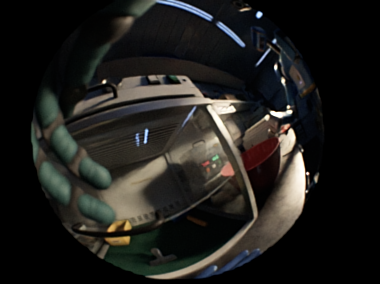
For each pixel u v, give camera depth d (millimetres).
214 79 1336
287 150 252
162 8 354
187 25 743
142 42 846
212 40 1098
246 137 813
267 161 167
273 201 112
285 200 70
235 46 1246
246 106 1236
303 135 679
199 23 713
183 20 638
